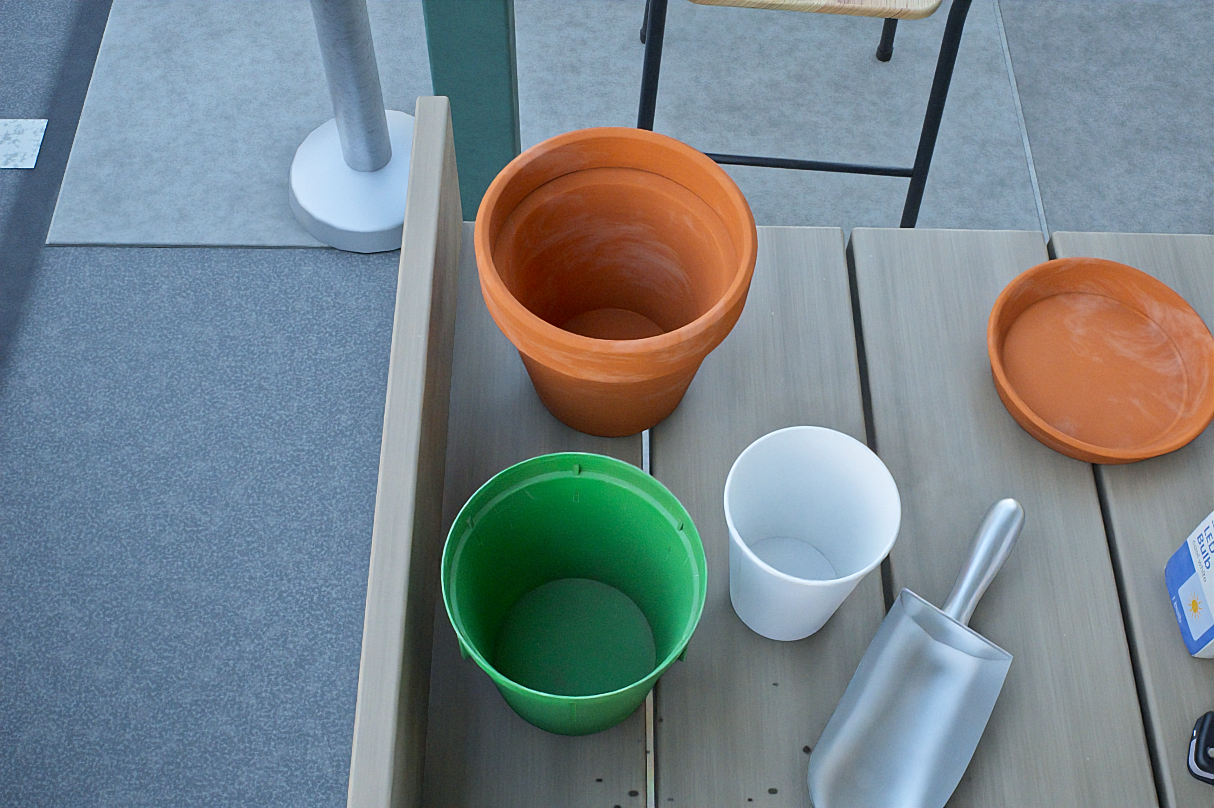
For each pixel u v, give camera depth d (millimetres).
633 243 819
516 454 815
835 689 744
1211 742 717
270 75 2133
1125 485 814
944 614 731
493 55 1433
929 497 807
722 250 762
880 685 734
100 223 1974
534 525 719
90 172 2024
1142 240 911
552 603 763
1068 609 771
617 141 765
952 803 713
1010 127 2114
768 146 2080
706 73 2156
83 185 2011
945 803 692
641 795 712
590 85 2137
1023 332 860
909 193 1819
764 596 698
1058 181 2059
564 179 782
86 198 1998
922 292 884
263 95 2111
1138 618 770
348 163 1943
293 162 1989
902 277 890
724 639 758
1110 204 2038
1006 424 834
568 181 782
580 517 721
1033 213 2025
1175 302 853
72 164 2031
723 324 710
